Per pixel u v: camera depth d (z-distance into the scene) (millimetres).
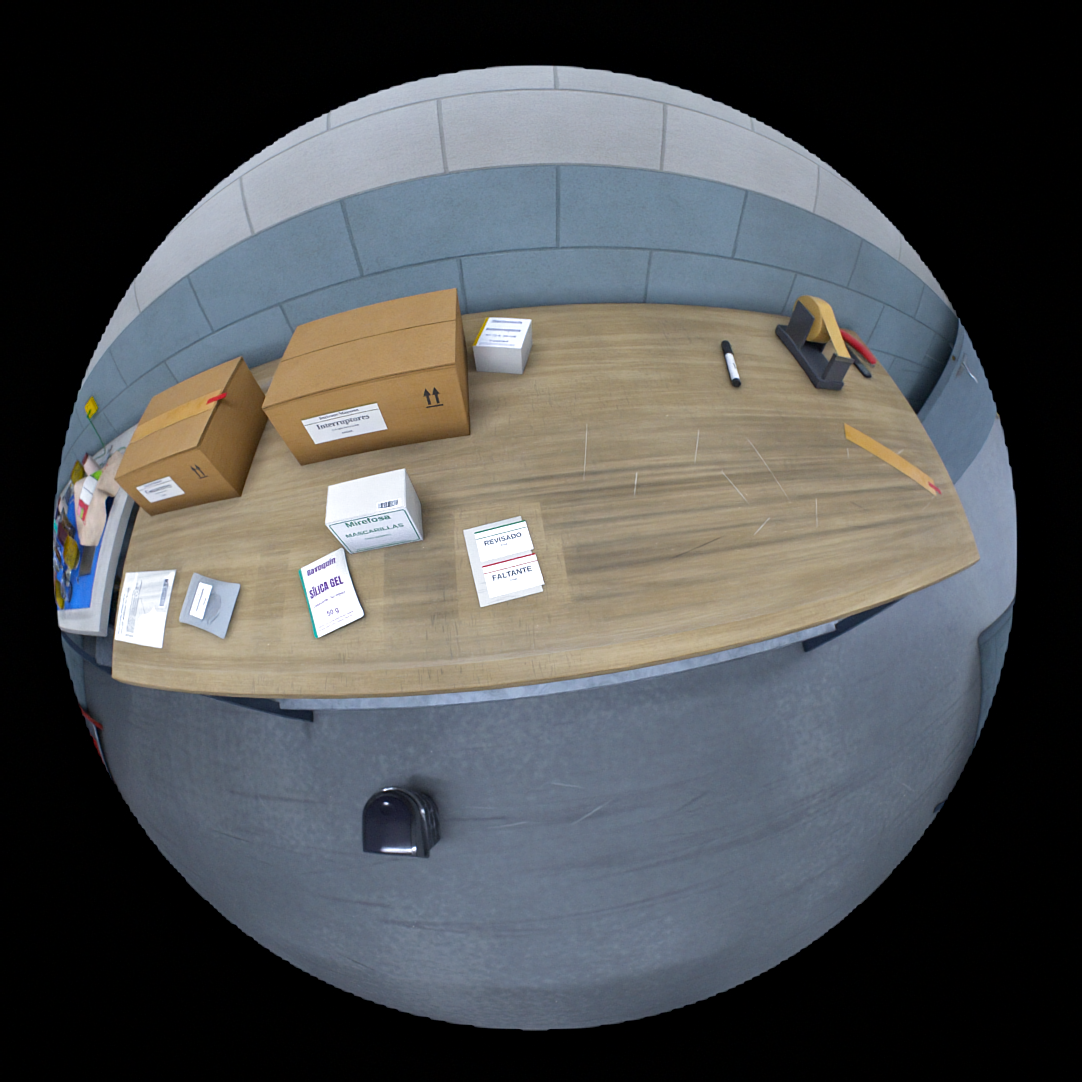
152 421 540
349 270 668
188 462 516
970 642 1210
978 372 641
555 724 1253
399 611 529
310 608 520
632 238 688
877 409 703
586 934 911
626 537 568
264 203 446
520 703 1286
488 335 684
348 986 664
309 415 550
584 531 574
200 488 580
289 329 753
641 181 560
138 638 501
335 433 596
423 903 968
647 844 1059
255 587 546
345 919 902
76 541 609
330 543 576
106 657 1078
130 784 966
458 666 497
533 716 1266
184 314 589
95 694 1162
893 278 636
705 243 689
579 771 1183
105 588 552
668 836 1066
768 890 913
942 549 541
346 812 1109
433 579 548
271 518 600
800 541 559
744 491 599
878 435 665
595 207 620
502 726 1253
